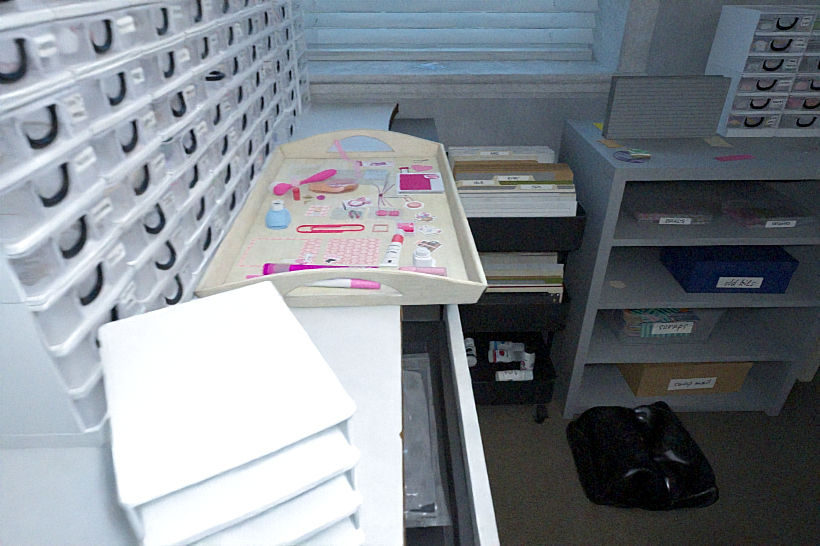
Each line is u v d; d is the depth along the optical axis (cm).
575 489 125.3
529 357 145.1
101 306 42.9
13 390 39.9
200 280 64.9
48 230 36.5
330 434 32.9
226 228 74.6
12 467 41.7
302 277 56.7
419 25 155.0
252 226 77.1
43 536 36.7
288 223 77.3
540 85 143.8
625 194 138.1
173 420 28.7
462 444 52.6
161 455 26.7
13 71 34.2
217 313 37.4
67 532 37.0
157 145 53.3
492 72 142.3
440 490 51.5
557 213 114.2
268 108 99.5
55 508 38.6
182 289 58.5
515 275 126.1
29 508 38.6
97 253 42.6
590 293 123.1
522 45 164.3
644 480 121.4
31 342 37.6
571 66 150.4
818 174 109.1
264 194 86.6
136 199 50.8
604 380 151.1
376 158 103.3
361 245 72.0
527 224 111.4
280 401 30.0
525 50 159.0
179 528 27.5
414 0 153.5
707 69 132.6
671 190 140.5
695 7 136.4
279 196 86.8
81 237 41.4
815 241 117.5
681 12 136.9
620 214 127.3
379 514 38.2
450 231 75.8
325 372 32.1
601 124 135.3
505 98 147.1
